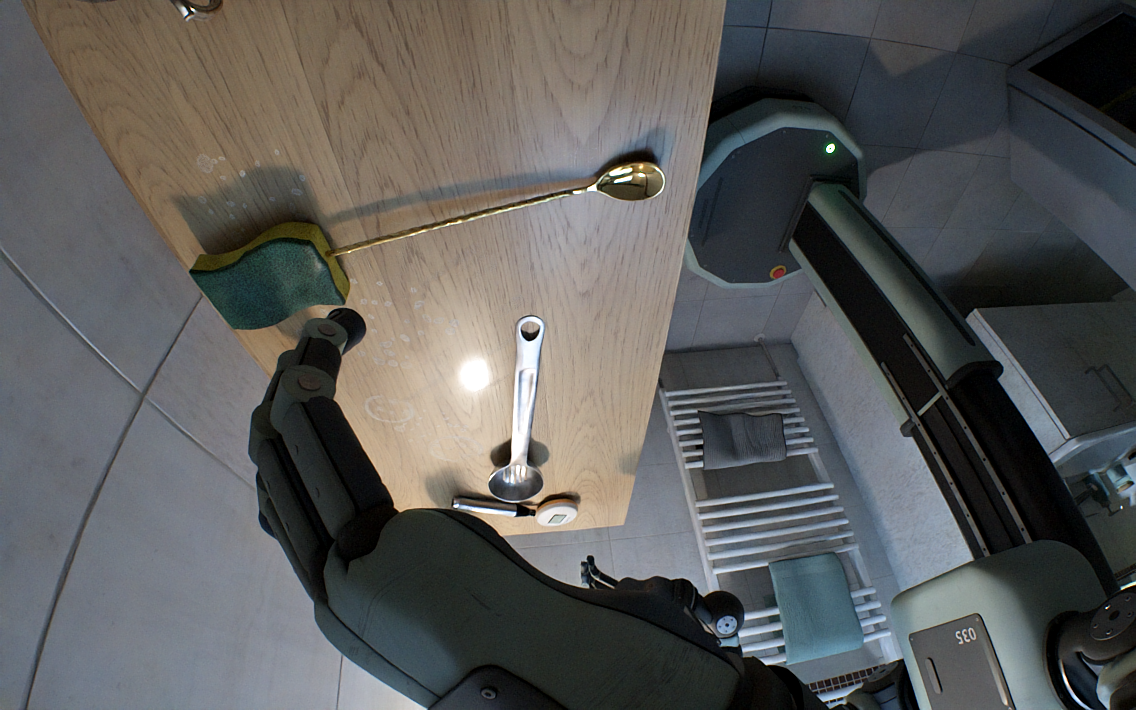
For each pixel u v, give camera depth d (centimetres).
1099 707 26.4
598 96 25.7
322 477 8.3
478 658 7.4
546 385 48.3
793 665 109.4
